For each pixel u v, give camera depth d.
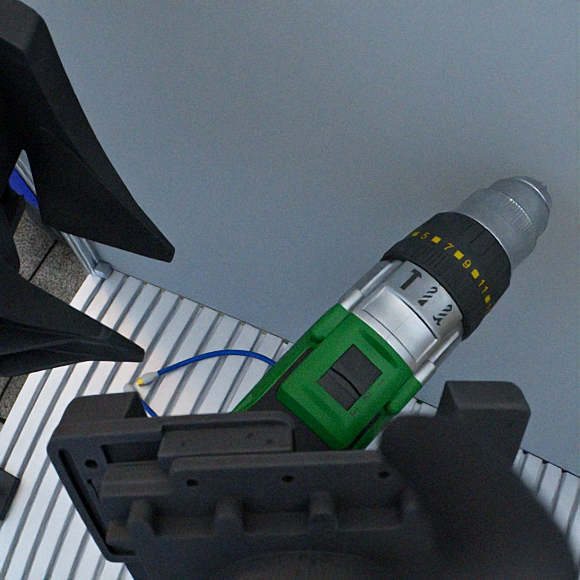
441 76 0.215
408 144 0.272
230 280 0.525
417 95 0.232
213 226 0.427
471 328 0.229
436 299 0.208
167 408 0.588
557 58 0.183
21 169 0.374
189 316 0.607
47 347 0.191
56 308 0.159
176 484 0.096
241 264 0.483
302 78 0.238
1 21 0.116
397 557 0.119
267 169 0.330
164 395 0.585
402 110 0.246
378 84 0.231
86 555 0.532
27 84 0.128
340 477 0.103
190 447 0.099
